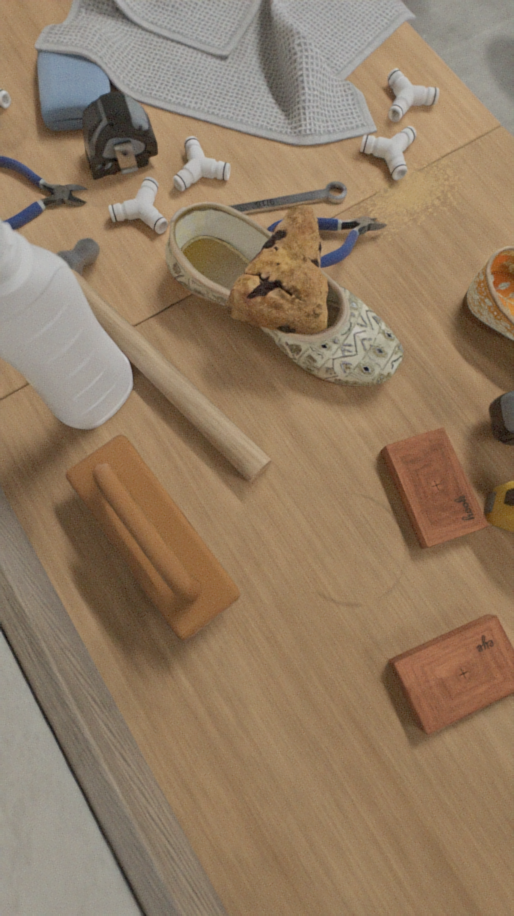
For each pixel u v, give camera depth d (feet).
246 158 1.789
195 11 1.927
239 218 1.539
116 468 1.371
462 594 1.436
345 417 1.559
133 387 1.569
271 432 1.542
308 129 1.781
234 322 1.631
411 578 1.444
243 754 1.325
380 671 1.381
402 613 1.420
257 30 1.923
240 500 1.489
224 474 1.507
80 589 1.418
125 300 1.642
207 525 1.469
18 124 1.807
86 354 1.219
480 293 1.538
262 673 1.374
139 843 1.044
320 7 1.958
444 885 1.262
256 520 1.475
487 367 1.609
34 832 0.872
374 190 1.767
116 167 1.730
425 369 1.604
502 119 5.574
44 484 1.489
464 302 1.645
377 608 1.422
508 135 1.837
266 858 1.268
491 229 1.737
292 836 1.281
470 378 1.599
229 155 1.791
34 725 1.064
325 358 1.490
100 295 1.580
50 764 1.036
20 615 1.149
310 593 1.428
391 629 1.409
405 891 1.257
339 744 1.335
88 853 0.982
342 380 1.515
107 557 1.441
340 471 1.516
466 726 1.352
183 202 1.739
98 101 1.596
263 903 1.245
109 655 1.377
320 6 1.960
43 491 1.484
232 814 1.291
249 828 1.284
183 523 1.340
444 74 1.901
